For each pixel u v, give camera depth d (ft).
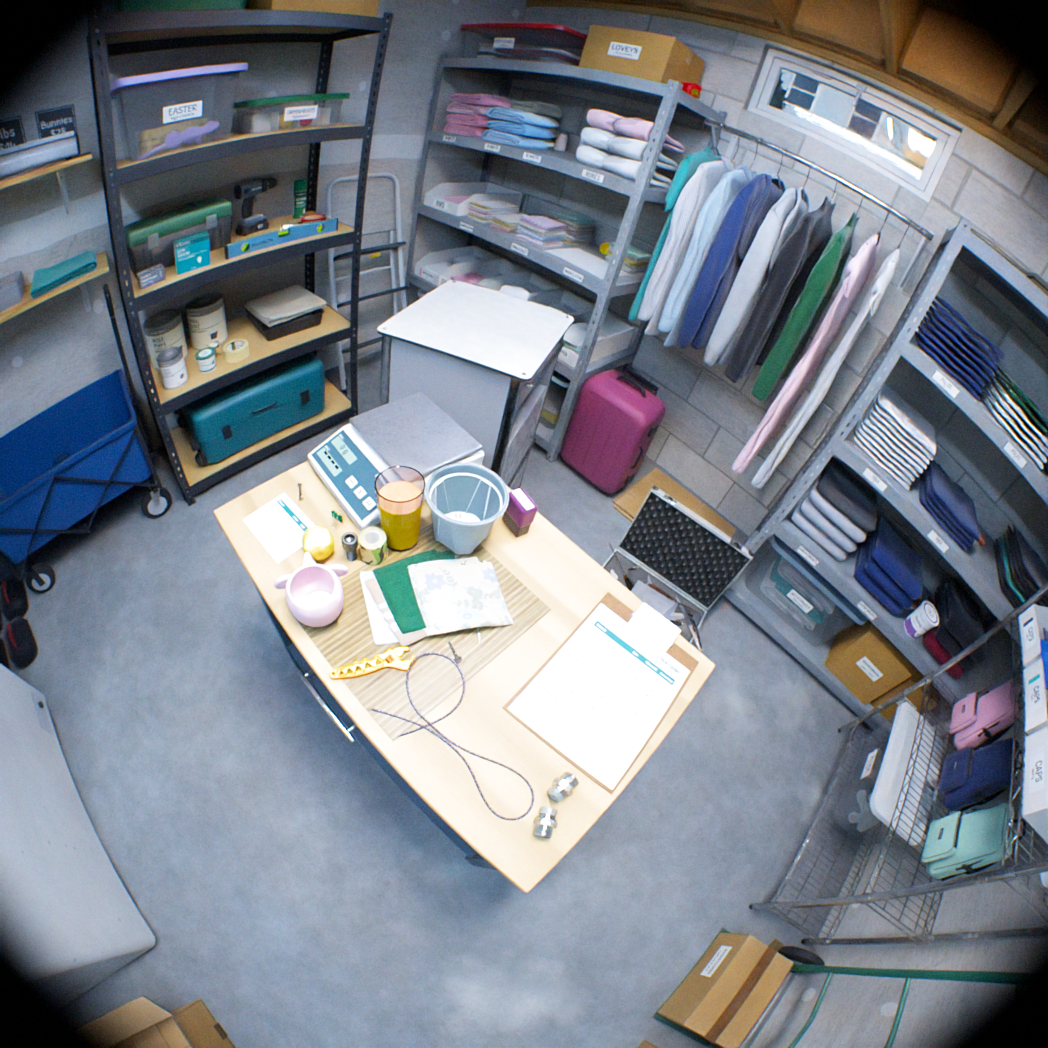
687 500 7.449
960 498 3.912
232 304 5.522
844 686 5.448
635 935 3.372
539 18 4.472
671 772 4.657
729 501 7.336
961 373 2.973
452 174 6.670
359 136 3.795
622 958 3.185
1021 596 3.178
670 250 4.332
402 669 2.379
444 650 2.533
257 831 3.340
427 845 3.721
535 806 2.081
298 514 2.876
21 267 2.524
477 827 1.957
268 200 4.771
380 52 3.027
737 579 6.303
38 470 3.995
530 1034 2.511
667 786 4.541
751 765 4.827
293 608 2.246
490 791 2.091
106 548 4.651
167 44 2.057
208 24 1.702
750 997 2.489
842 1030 1.822
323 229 4.586
